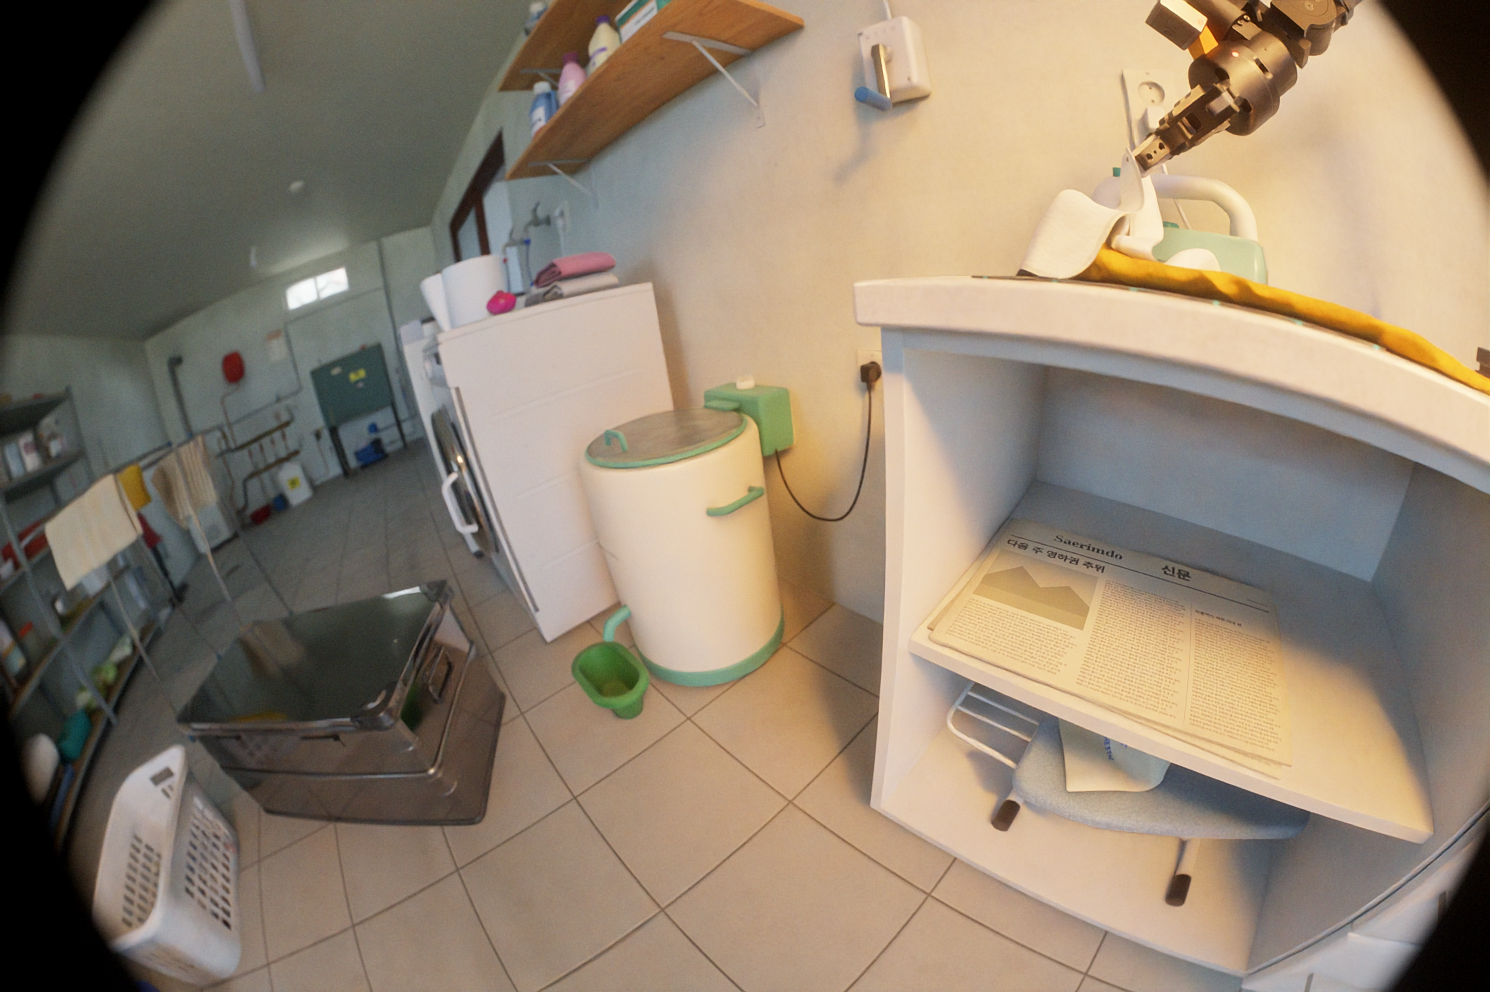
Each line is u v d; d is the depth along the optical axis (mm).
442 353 817
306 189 1572
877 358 838
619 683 1038
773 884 592
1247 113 136
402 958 383
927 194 632
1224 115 137
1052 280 219
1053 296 192
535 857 631
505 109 1535
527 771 810
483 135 1828
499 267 1144
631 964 465
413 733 592
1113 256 231
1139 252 222
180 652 1045
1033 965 378
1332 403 112
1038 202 517
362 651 659
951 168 582
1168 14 129
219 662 584
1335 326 107
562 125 885
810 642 1109
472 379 882
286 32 420
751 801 743
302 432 3233
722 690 1001
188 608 1429
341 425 3557
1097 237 234
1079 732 483
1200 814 315
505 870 597
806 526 1195
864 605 1153
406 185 2379
